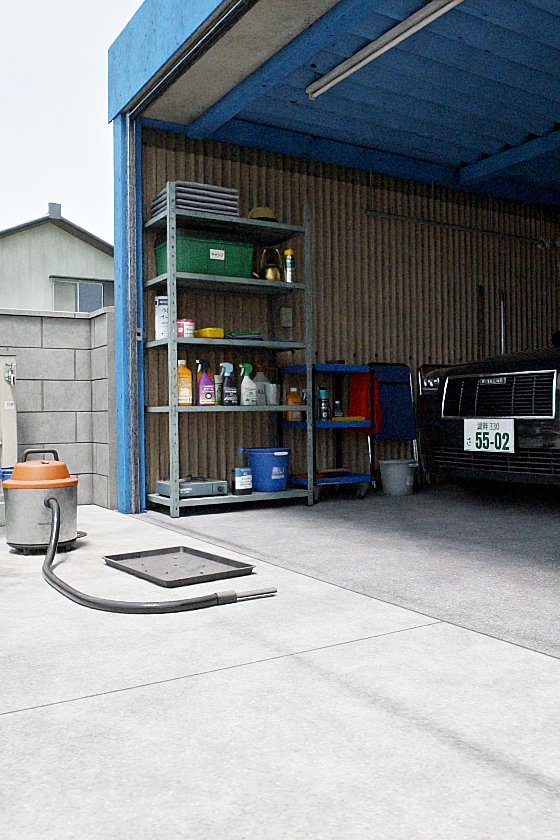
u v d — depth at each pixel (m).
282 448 4.507
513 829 0.949
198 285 4.234
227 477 4.584
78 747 1.209
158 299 4.177
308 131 4.766
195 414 4.450
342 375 5.041
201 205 3.996
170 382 3.892
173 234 3.886
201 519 3.848
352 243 5.060
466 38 3.508
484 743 1.205
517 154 4.965
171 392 3.885
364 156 4.987
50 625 1.924
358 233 5.092
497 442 3.621
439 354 5.498
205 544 3.110
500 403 3.642
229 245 4.106
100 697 1.427
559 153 4.779
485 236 5.748
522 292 5.986
